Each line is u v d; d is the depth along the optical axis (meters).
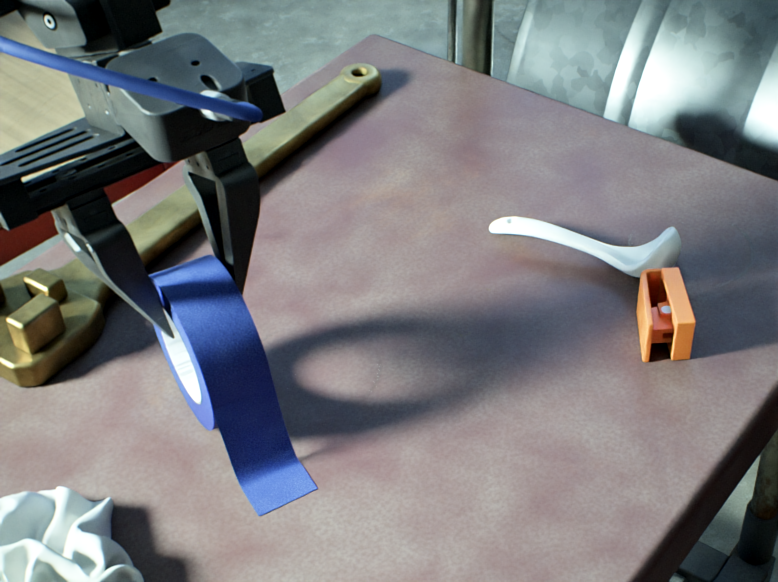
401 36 2.222
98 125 0.588
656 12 1.245
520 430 0.686
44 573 0.590
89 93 0.574
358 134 0.885
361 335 0.738
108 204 0.589
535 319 0.750
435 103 0.914
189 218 0.793
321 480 0.659
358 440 0.679
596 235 0.808
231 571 0.617
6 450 0.670
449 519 0.642
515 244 0.800
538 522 0.641
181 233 0.790
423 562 0.622
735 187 0.847
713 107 1.217
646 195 0.839
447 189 0.841
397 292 0.766
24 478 0.657
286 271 0.778
